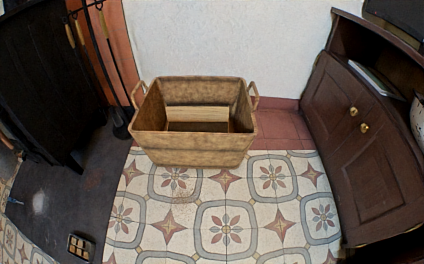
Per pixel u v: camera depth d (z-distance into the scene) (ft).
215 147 1.595
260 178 1.987
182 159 1.831
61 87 1.353
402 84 1.211
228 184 1.932
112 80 2.386
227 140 1.489
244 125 1.884
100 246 1.263
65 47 1.268
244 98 1.953
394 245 0.698
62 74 1.331
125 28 1.731
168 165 1.987
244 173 2.035
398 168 0.727
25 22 0.538
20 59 0.651
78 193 1.652
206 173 2.026
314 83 2.154
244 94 1.962
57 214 1.371
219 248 1.422
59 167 1.863
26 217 1.128
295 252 1.337
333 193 1.757
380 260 0.616
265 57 2.156
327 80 1.839
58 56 1.193
